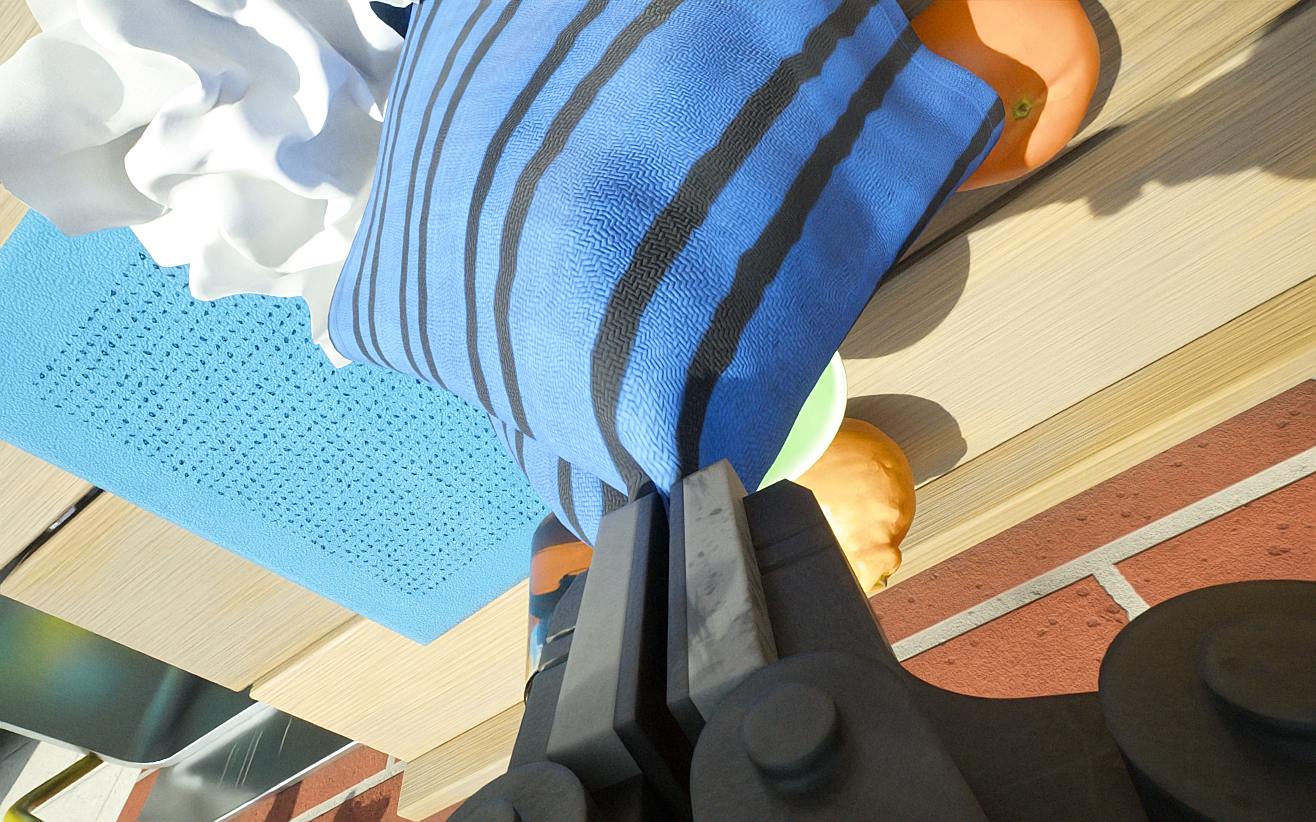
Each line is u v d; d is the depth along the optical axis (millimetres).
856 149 120
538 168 101
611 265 85
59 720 676
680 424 77
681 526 62
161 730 734
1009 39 183
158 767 715
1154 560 288
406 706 430
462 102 131
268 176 192
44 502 303
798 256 100
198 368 269
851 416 322
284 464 302
